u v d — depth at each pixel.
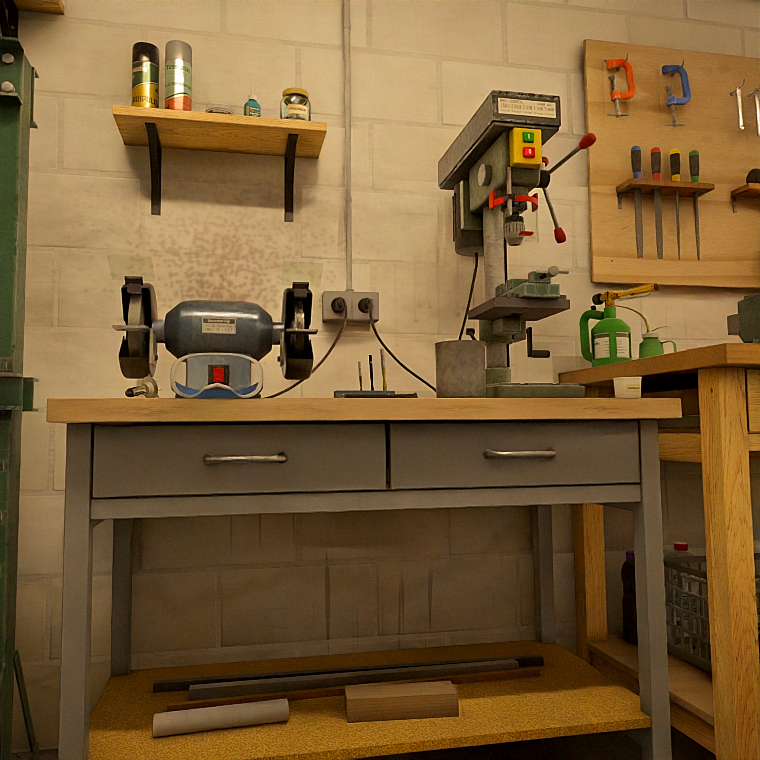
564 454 1.345
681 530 1.998
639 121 2.026
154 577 1.700
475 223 1.699
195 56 1.820
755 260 2.069
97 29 1.774
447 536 1.858
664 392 1.619
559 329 1.968
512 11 2.016
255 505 1.226
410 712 1.346
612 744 1.621
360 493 1.266
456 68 1.966
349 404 1.217
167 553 1.710
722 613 1.321
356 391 1.595
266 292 1.810
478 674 1.548
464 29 1.981
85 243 1.728
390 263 1.885
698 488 2.019
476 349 1.299
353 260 1.865
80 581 1.154
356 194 1.879
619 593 1.944
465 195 1.699
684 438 1.450
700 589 1.788
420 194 1.917
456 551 1.857
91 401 1.132
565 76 2.034
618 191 1.983
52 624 1.646
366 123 1.901
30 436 1.669
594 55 2.012
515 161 1.457
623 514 1.964
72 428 1.170
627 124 2.017
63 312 1.705
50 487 1.670
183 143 1.754
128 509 1.183
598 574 1.844
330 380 1.824
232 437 1.222
